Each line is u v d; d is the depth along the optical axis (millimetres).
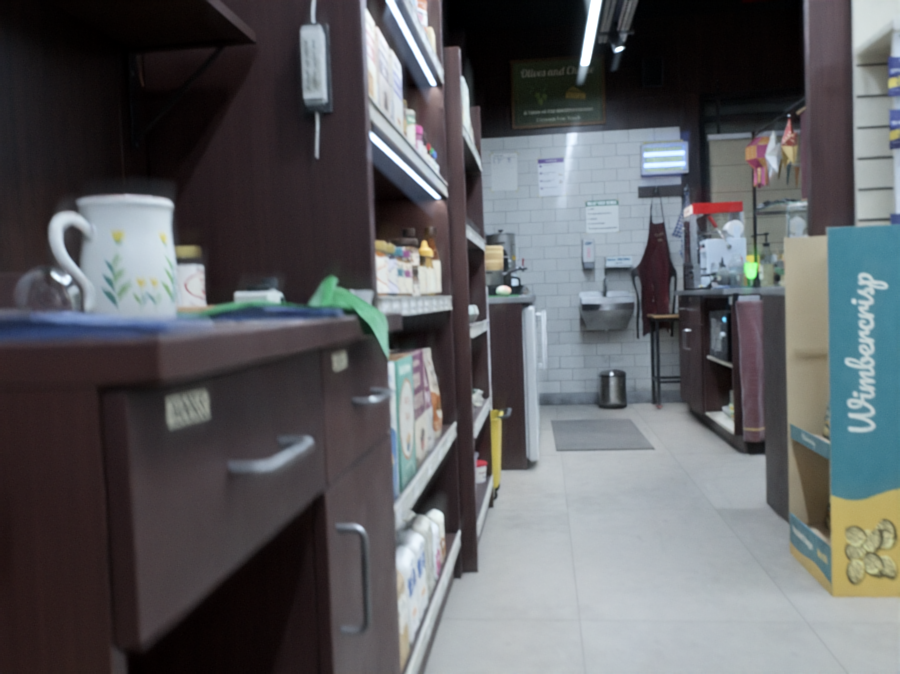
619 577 2632
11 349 537
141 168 1453
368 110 1450
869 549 2378
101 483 535
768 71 6501
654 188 6576
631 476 4074
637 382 6745
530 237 6788
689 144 6600
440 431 2445
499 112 6765
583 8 6643
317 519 999
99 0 1188
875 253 2335
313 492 943
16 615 547
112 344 529
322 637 1006
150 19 1273
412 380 1906
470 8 6749
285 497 843
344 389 1103
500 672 1996
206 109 1458
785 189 6493
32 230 1137
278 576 1007
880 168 2708
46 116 1177
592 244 6636
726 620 2258
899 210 2432
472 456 2709
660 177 6640
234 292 1470
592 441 5056
